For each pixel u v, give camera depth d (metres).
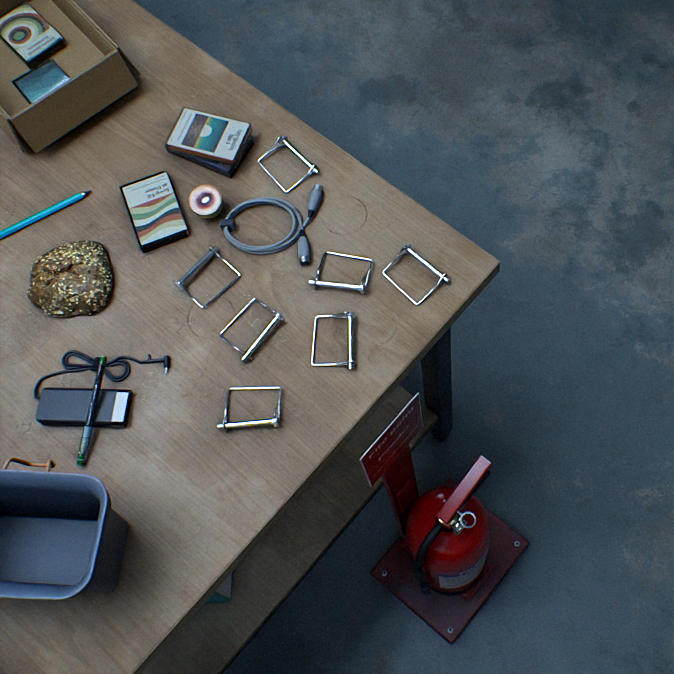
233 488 1.102
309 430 1.132
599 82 2.337
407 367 1.170
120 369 1.168
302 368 1.166
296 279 1.219
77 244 1.207
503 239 2.150
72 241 1.246
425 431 1.745
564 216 2.174
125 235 1.249
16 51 1.364
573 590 1.818
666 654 1.767
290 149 1.288
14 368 1.170
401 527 1.733
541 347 2.035
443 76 2.350
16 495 1.003
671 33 2.401
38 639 1.033
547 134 2.272
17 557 1.067
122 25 1.403
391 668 1.761
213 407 1.145
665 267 2.115
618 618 1.795
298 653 1.774
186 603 1.048
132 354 1.176
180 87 1.353
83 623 1.040
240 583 1.629
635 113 2.296
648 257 2.126
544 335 2.047
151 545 1.075
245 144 1.294
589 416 1.968
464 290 1.210
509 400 1.985
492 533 1.845
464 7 2.445
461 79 2.345
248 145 1.293
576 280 2.103
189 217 1.260
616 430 1.954
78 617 1.042
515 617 1.798
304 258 1.215
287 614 1.805
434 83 2.341
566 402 1.981
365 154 2.253
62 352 1.178
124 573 1.062
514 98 2.319
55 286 1.178
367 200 1.269
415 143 2.265
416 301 1.204
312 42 2.400
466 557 1.469
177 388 1.156
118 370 1.167
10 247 1.243
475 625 1.793
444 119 2.294
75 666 1.021
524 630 1.788
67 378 1.163
